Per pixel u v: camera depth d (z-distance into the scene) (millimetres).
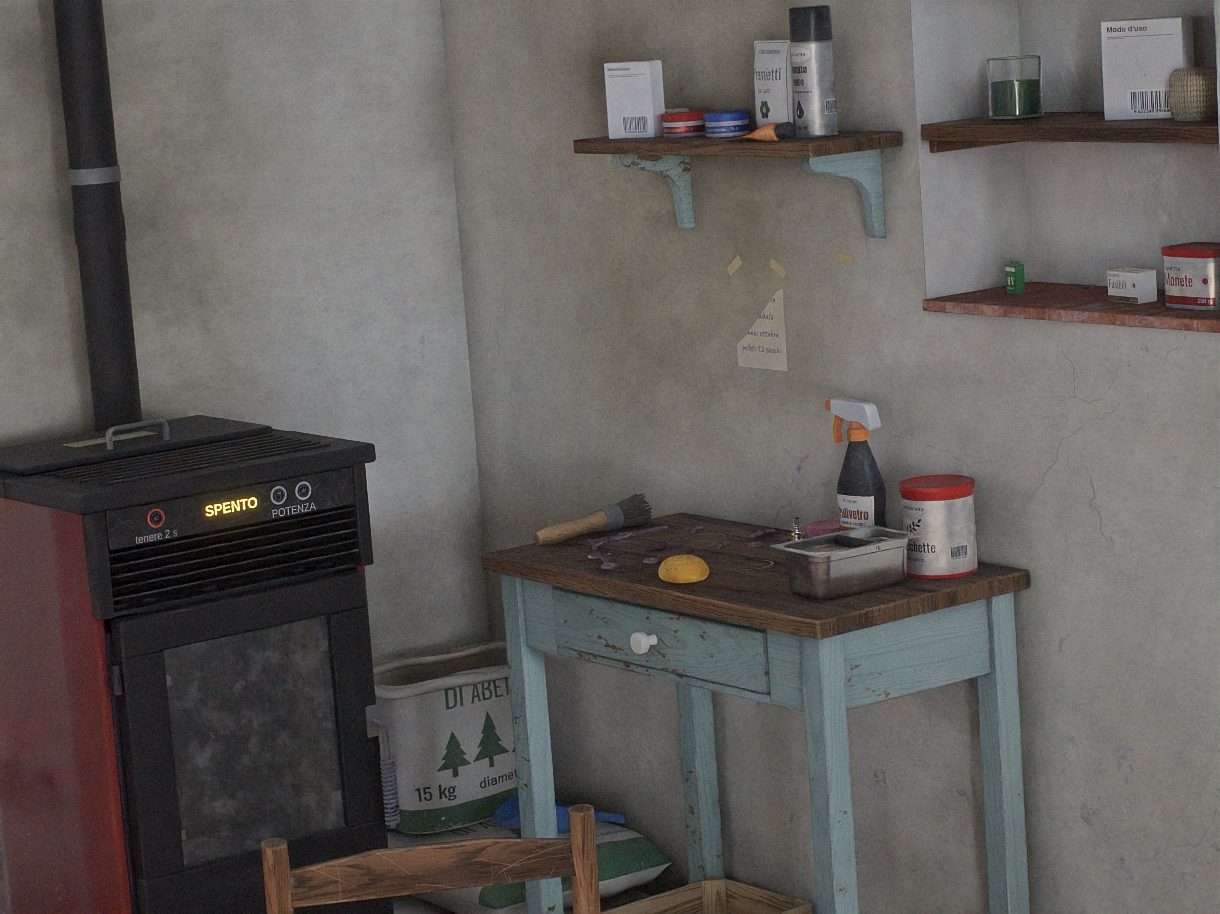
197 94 5360
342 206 5554
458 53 5619
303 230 5511
